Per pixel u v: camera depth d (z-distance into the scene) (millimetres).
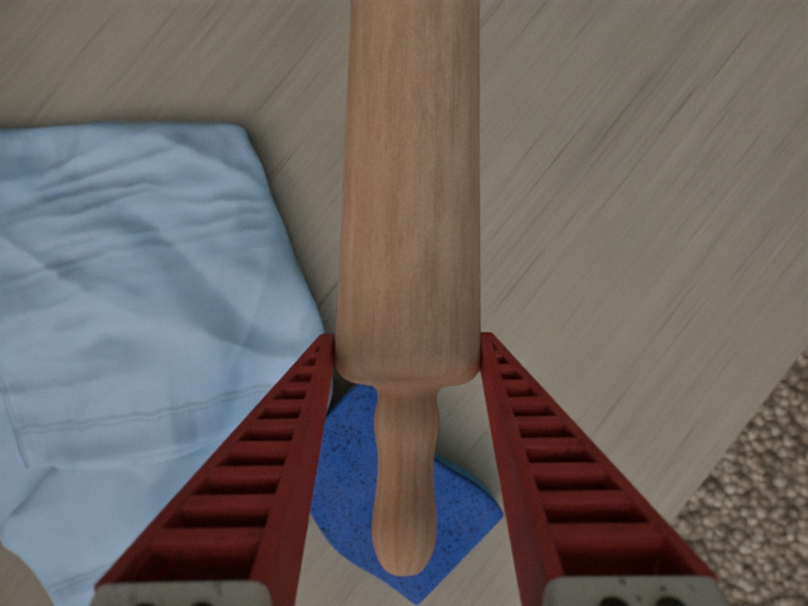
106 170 316
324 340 177
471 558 337
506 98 343
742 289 344
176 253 307
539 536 103
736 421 343
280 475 119
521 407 143
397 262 163
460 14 184
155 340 301
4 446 329
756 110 347
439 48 178
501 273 341
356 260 169
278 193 338
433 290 162
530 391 151
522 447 127
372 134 174
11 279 305
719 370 343
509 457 127
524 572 112
